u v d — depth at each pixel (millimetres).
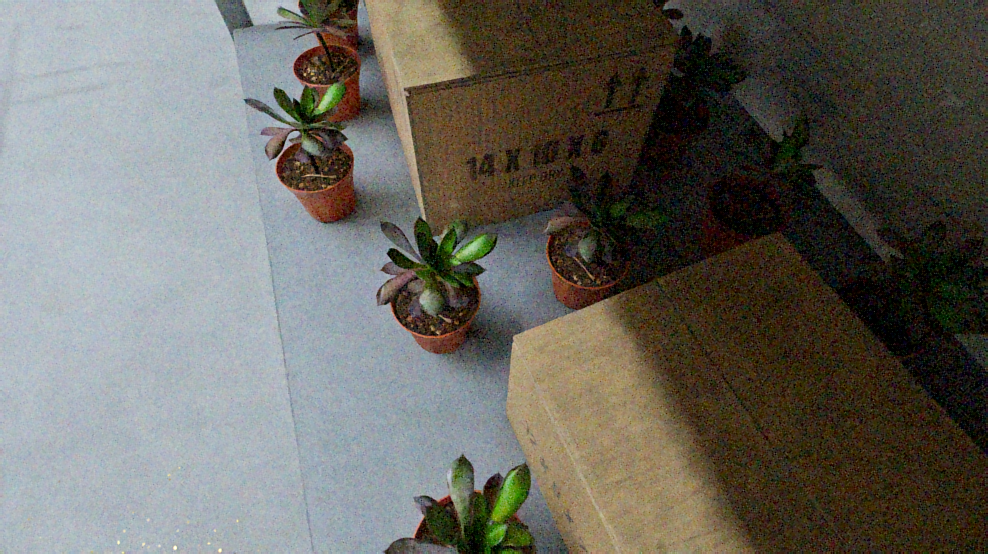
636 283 602
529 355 357
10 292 850
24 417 743
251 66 798
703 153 718
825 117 705
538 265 613
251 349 805
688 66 590
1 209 940
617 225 469
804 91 725
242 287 864
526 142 544
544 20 502
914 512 309
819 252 631
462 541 324
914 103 593
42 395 760
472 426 509
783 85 756
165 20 1256
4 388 765
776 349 363
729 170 702
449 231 440
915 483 318
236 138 1049
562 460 353
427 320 497
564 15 507
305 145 526
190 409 753
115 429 736
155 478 702
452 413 515
